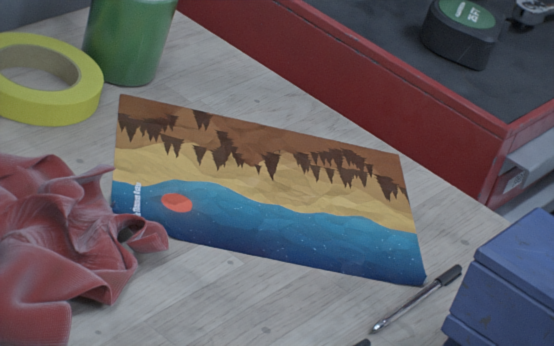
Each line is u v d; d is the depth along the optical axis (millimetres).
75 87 1281
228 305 1121
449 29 1487
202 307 1110
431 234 1293
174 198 1222
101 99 1323
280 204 1262
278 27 1522
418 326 1171
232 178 1274
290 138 1362
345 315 1154
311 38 1501
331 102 1510
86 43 1347
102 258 1091
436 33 1499
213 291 1131
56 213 1094
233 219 1221
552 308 1034
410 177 1367
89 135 1267
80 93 1274
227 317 1109
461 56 1497
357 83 1483
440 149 1447
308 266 1195
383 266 1227
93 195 1167
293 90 1444
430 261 1256
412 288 1213
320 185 1307
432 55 1506
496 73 1514
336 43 1484
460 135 1428
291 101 1424
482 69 1502
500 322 1064
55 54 1325
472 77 1489
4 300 995
